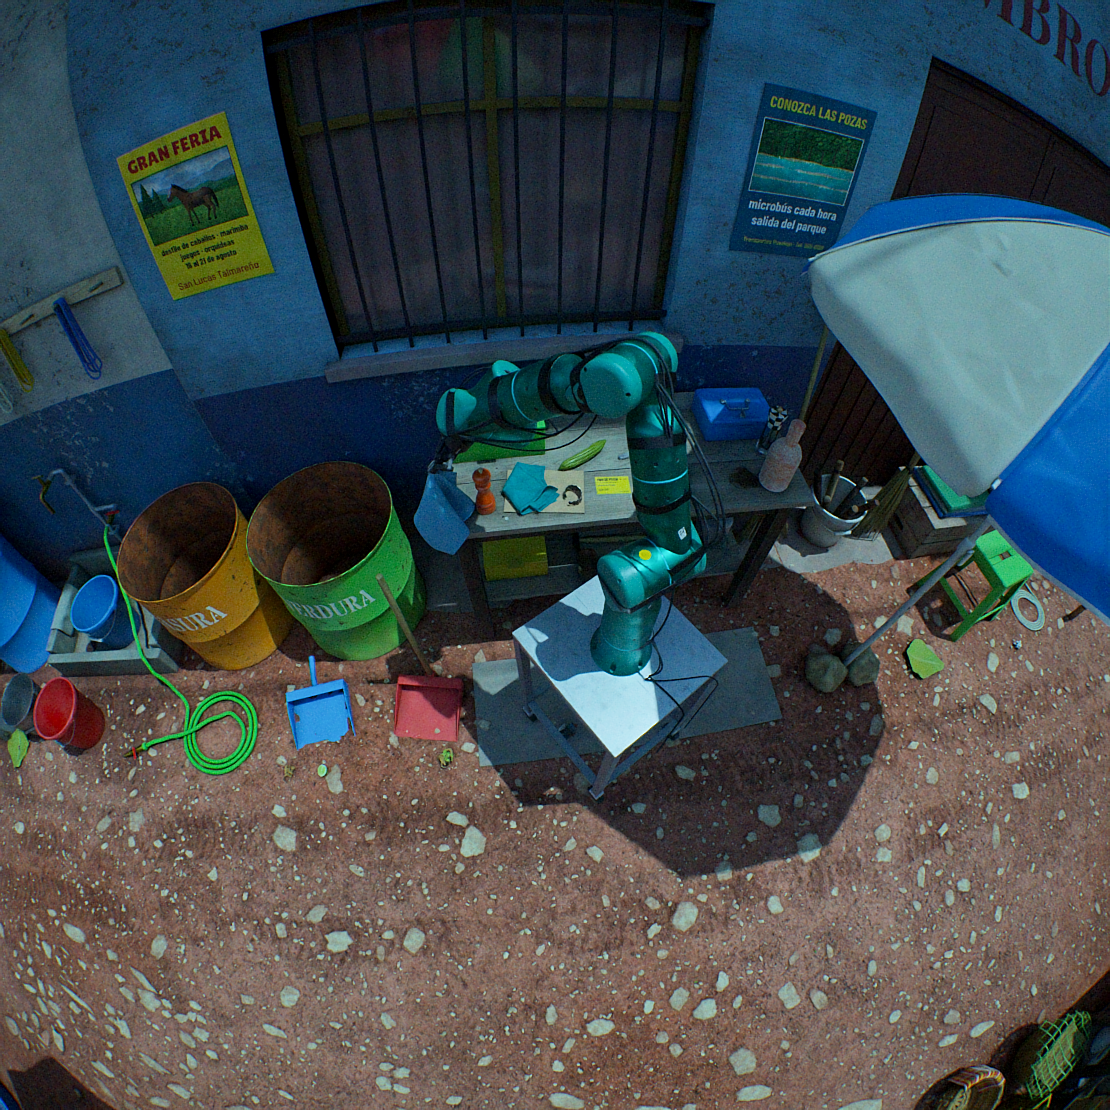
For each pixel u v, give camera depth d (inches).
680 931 60.66
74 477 65.36
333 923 59.17
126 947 50.67
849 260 31.88
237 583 68.44
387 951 57.80
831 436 92.60
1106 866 57.63
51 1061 27.92
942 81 38.39
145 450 66.37
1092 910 53.29
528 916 61.75
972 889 60.70
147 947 51.68
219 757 70.73
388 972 56.06
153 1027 43.82
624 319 68.25
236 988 51.38
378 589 70.70
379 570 68.84
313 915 59.17
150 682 76.40
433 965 57.26
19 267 36.50
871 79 38.49
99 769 66.47
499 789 71.61
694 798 71.37
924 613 88.99
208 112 33.52
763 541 72.52
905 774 72.29
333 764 71.88
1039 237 24.07
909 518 94.42
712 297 63.03
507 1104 46.34
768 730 77.08
